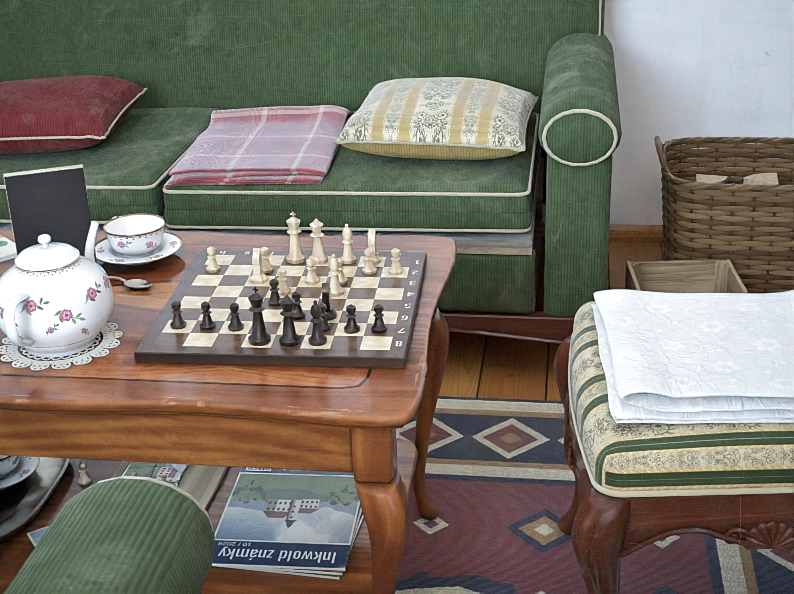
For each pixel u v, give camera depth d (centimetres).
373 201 249.5
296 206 252.3
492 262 251.8
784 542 155.5
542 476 228.0
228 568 177.9
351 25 300.4
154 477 199.3
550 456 234.3
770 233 284.3
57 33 310.8
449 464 232.7
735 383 156.7
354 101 304.8
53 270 159.1
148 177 258.3
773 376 159.3
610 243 334.9
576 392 170.1
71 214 184.1
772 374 160.1
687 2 309.2
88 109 269.7
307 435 154.2
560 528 211.4
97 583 102.7
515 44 296.6
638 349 165.8
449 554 206.9
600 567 154.5
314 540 181.6
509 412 250.1
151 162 267.1
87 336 162.2
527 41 296.1
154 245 191.5
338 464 155.3
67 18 309.6
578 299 253.0
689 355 166.3
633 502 153.5
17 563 180.5
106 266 192.1
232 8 303.1
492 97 265.3
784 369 161.7
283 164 256.7
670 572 200.7
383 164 261.2
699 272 284.7
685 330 173.5
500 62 298.2
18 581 104.9
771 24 308.6
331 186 251.0
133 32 308.1
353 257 186.5
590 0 293.2
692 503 153.6
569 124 237.2
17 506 193.7
